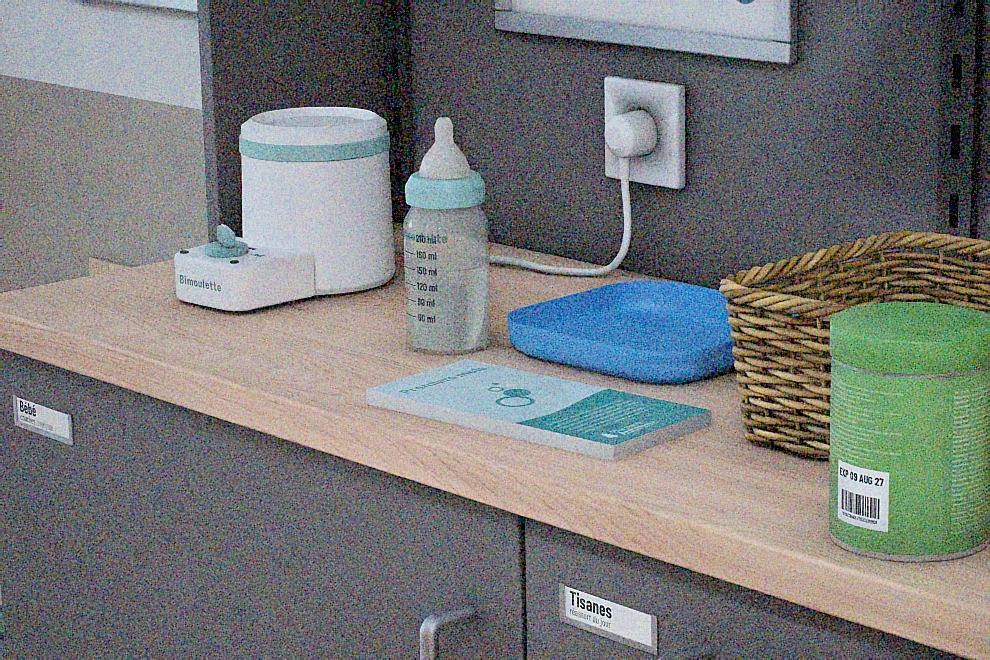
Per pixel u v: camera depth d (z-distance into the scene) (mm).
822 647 1380
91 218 2691
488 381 1684
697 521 1423
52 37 2685
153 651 1889
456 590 1608
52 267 2767
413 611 1645
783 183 1915
